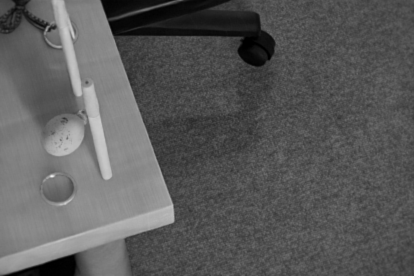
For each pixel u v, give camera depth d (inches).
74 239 33.97
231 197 66.28
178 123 68.67
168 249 64.75
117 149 35.15
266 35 69.40
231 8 72.64
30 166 34.90
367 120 68.62
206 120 68.74
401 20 72.09
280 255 64.50
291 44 71.28
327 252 64.55
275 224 65.42
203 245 64.85
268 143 67.95
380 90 69.62
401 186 66.48
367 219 65.49
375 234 65.03
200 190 66.52
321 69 70.38
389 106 69.07
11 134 35.45
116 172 34.77
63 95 36.10
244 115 68.88
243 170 67.11
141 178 34.67
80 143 35.27
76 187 34.45
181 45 71.33
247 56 69.55
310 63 70.60
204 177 66.92
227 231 65.25
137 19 52.13
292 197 66.23
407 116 68.72
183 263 64.33
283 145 67.87
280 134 68.23
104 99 36.01
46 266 64.06
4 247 33.61
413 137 68.03
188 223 65.52
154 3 51.88
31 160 35.00
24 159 35.02
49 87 36.25
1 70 36.58
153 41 71.50
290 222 65.47
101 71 36.51
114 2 51.62
